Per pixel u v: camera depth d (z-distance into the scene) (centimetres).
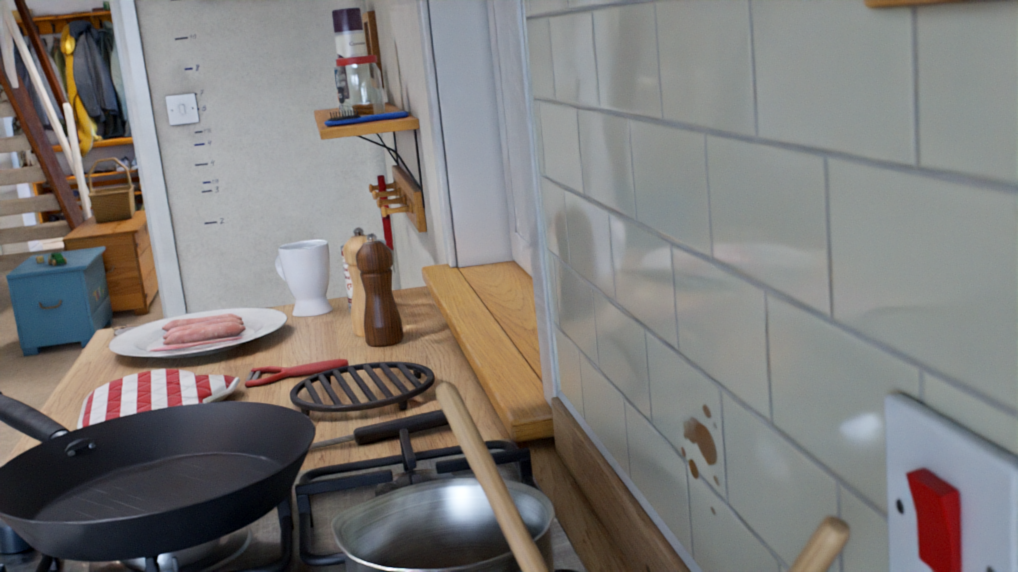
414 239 283.7
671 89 67.9
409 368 147.7
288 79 344.4
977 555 39.3
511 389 127.8
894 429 44.0
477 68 191.2
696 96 63.8
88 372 167.1
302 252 184.9
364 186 354.8
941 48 38.9
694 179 66.0
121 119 1025.0
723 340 64.9
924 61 40.1
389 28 271.2
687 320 71.0
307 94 346.2
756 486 62.8
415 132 240.1
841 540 37.4
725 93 59.3
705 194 64.5
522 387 128.1
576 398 108.2
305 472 112.4
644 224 77.5
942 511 39.9
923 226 41.7
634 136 77.0
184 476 105.9
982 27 36.4
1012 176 36.0
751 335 60.4
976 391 39.7
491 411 131.6
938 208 40.5
